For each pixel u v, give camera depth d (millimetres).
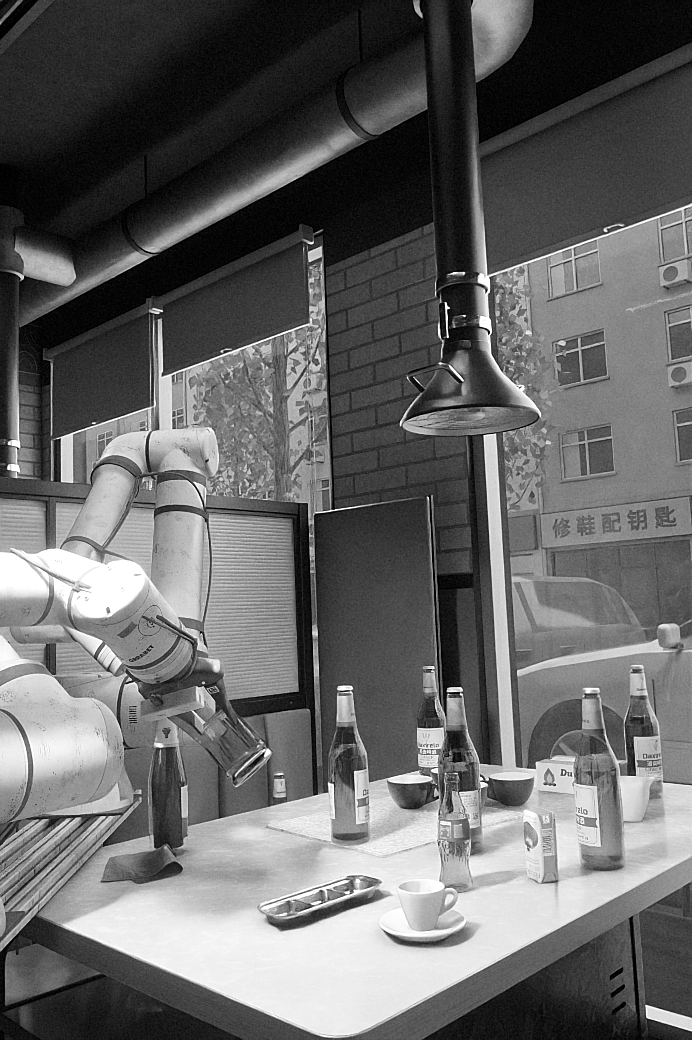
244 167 2911
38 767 1208
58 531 2298
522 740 5004
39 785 1211
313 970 1077
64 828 1754
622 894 1320
